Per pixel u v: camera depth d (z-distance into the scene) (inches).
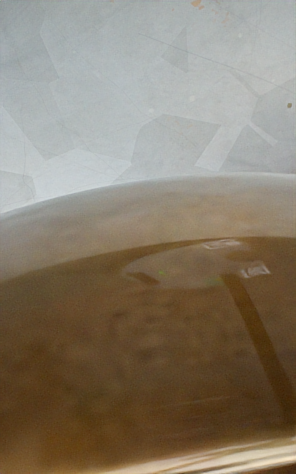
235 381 3.20
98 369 3.27
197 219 3.84
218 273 3.54
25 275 3.67
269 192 4.08
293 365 3.25
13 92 10.68
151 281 3.53
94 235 3.81
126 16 10.22
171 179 4.39
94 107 10.97
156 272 3.56
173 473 3.05
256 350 3.29
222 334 3.33
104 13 10.16
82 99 10.87
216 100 11.14
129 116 11.13
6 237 3.98
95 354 3.32
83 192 4.42
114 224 3.87
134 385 3.21
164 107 11.11
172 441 3.08
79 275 3.60
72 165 11.51
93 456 3.08
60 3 10.01
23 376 3.31
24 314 3.50
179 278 3.53
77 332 3.39
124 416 3.14
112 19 10.22
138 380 3.22
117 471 3.05
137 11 10.20
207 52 10.67
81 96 10.84
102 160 11.52
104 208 4.04
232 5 10.31
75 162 11.48
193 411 3.14
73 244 3.78
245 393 3.18
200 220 3.83
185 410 3.14
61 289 3.56
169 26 10.38
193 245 3.68
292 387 3.19
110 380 3.24
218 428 3.10
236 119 11.38
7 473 3.10
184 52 10.63
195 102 11.12
